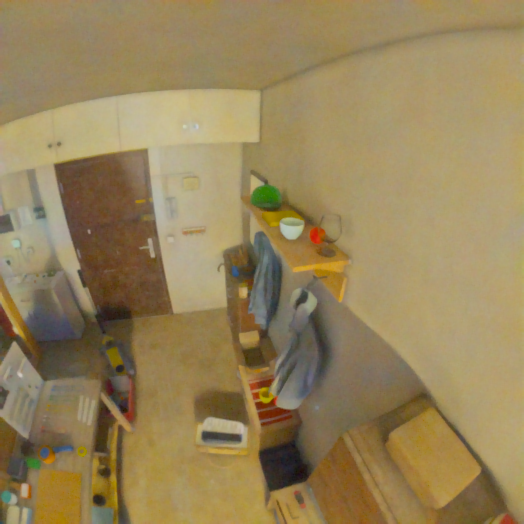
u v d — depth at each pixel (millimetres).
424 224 564
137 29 449
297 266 847
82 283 2095
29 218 2072
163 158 2286
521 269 323
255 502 1356
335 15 407
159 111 1521
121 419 1650
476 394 409
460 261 469
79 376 1705
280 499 901
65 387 1318
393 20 367
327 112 909
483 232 403
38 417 1059
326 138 955
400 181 622
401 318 675
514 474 244
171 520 1157
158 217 2558
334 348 1094
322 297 1173
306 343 1169
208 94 1557
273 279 1827
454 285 489
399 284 676
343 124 826
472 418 406
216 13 424
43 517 534
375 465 419
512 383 322
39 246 2250
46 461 809
